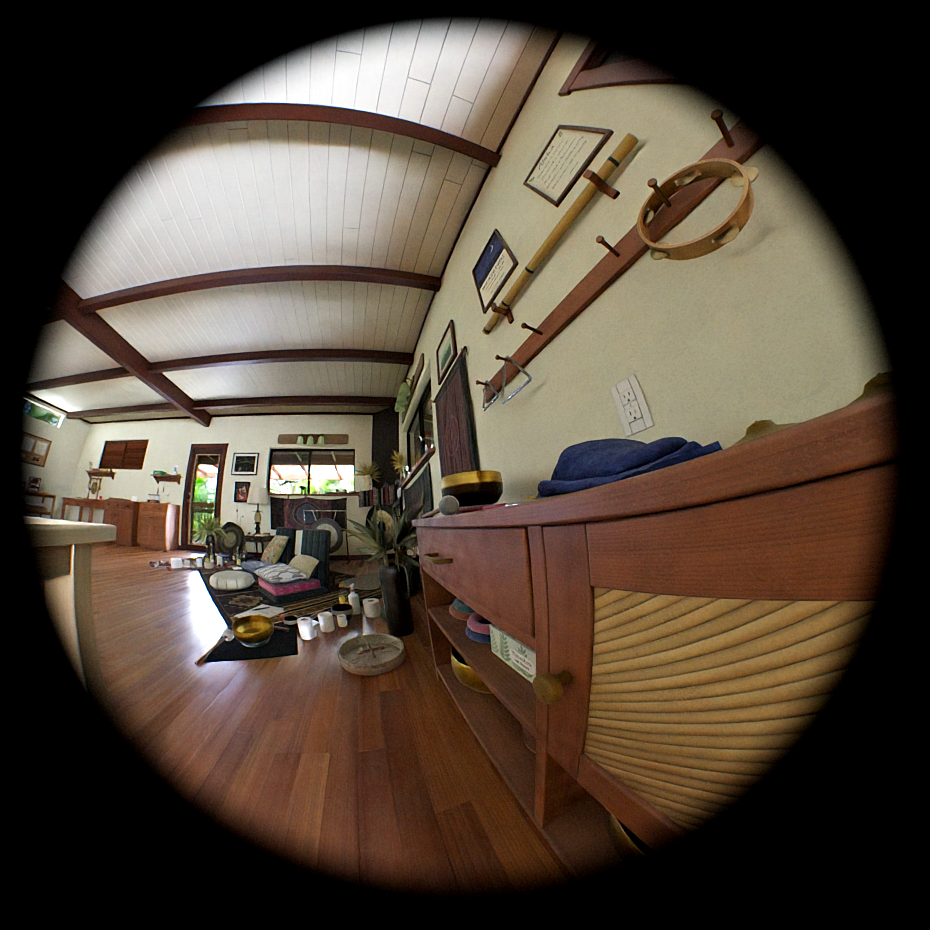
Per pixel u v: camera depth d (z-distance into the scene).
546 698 0.112
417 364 2.473
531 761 0.185
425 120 0.421
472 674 0.423
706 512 0.068
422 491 2.008
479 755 0.250
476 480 0.609
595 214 0.319
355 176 0.683
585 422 0.489
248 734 0.174
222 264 0.850
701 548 0.068
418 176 0.774
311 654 0.643
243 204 0.544
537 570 0.193
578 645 0.130
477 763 0.228
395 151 0.582
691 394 0.248
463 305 1.193
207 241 0.616
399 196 0.898
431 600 0.659
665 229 0.190
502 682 0.255
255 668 0.433
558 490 0.265
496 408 0.881
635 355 0.344
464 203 1.009
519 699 0.208
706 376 0.218
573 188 0.340
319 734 0.259
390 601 0.984
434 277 1.682
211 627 0.563
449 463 1.337
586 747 0.086
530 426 0.690
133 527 1.371
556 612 0.160
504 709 0.350
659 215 0.183
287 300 1.503
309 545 1.796
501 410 0.847
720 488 0.056
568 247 0.436
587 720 0.098
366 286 1.657
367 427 4.132
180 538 2.032
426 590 0.665
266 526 2.918
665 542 0.088
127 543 1.232
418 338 2.466
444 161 0.688
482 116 0.410
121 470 1.531
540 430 0.646
